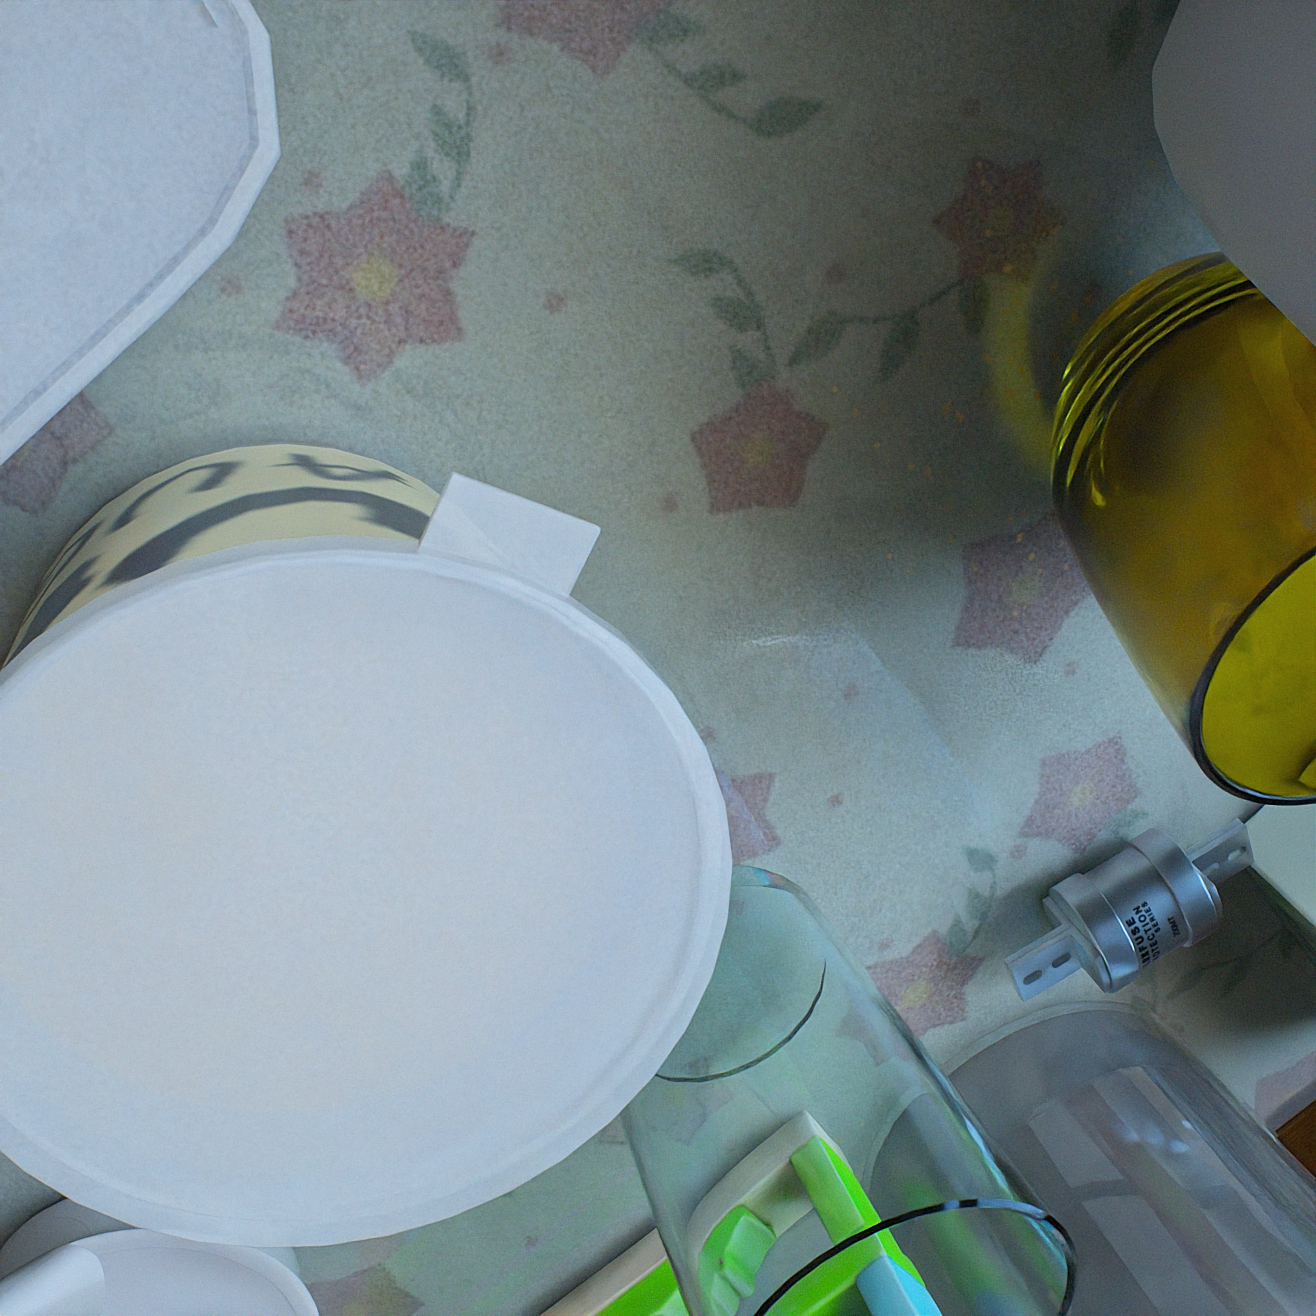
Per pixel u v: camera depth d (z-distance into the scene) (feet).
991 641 1.143
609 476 0.997
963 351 1.033
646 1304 1.236
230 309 0.880
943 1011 1.296
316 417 0.923
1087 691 1.192
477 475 0.970
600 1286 1.271
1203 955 1.369
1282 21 0.643
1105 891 1.188
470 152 0.883
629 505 1.010
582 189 0.911
